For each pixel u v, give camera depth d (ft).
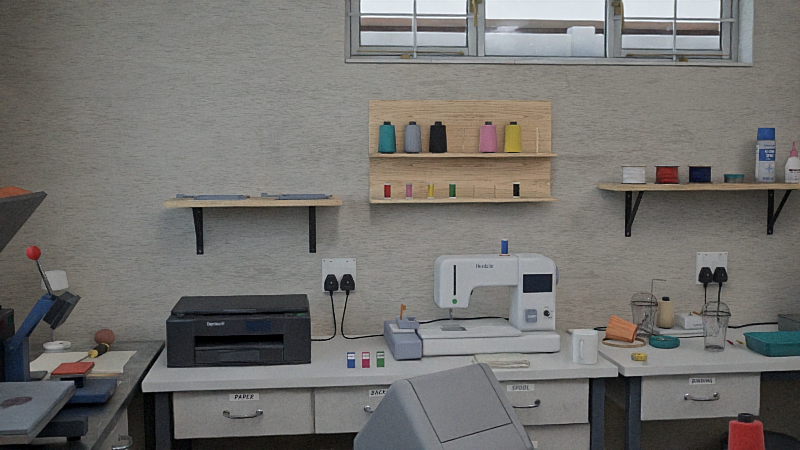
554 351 9.680
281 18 10.327
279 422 8.795
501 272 9.752
